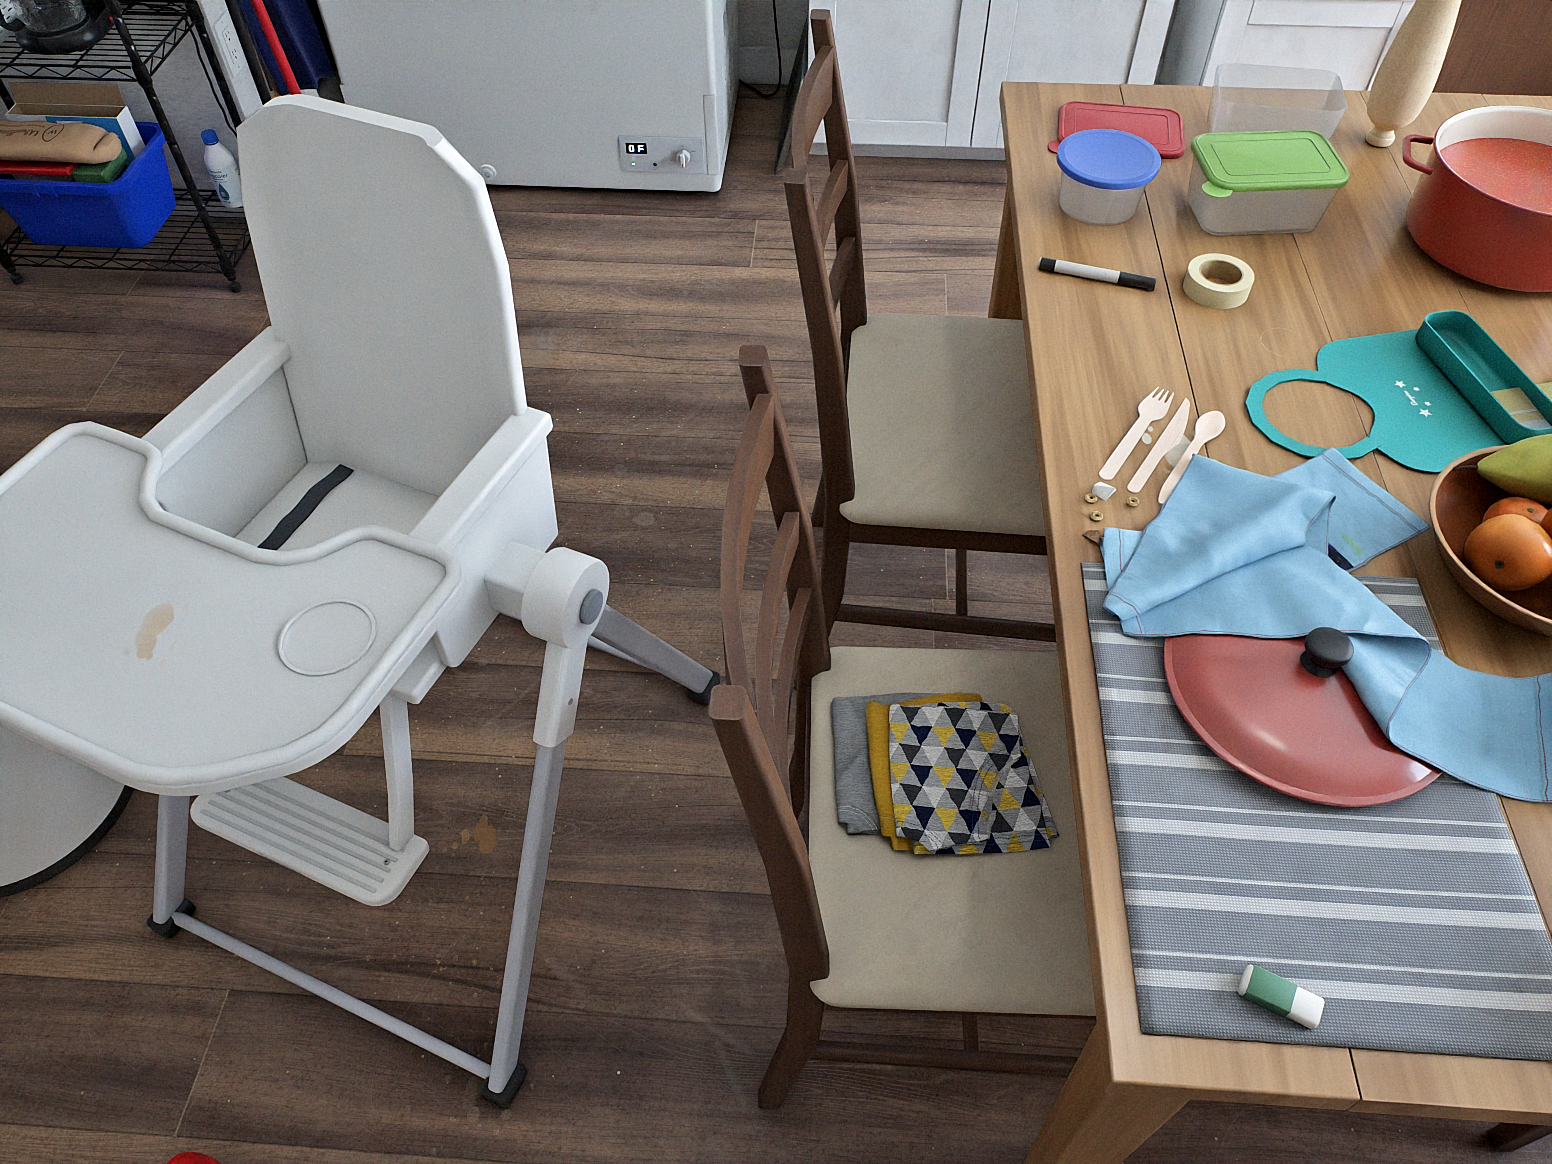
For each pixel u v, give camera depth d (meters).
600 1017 1.578
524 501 1.288
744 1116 1.496
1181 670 1.000
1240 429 1.218
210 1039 1.564
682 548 2.115
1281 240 1.431
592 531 2.143
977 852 1.206
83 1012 1.588
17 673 1.014
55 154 2.415
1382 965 0.852
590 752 1.843
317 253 1.240
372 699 0.998
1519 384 1.228
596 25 2.513
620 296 2.590
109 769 0.948
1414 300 1.354
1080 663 1.029
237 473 1.345
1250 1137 1.476
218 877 1.713
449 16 2.520
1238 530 1.079
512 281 2.629
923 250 2.691
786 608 2.024
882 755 1.262
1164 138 1.567
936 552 2.103
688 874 1.710
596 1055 1.546
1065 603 1.072
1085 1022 1.569
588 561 1.247
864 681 1.352
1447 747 0.949
